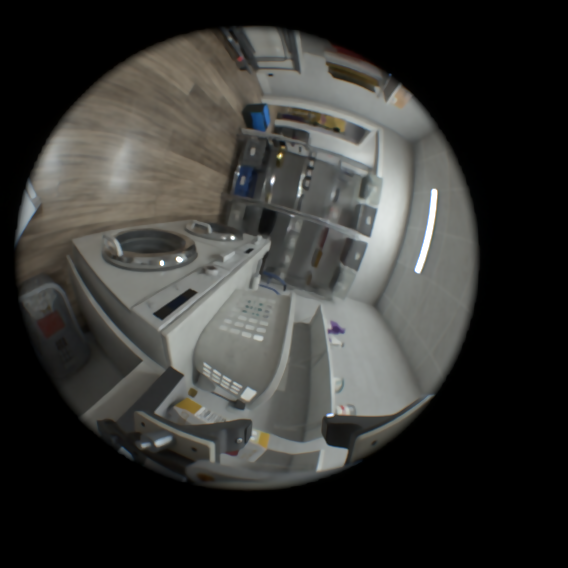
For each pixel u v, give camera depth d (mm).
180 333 298
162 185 1005
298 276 2347
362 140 2050
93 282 362
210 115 1065
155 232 745
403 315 1261
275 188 2042
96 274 328
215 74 723
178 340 295
